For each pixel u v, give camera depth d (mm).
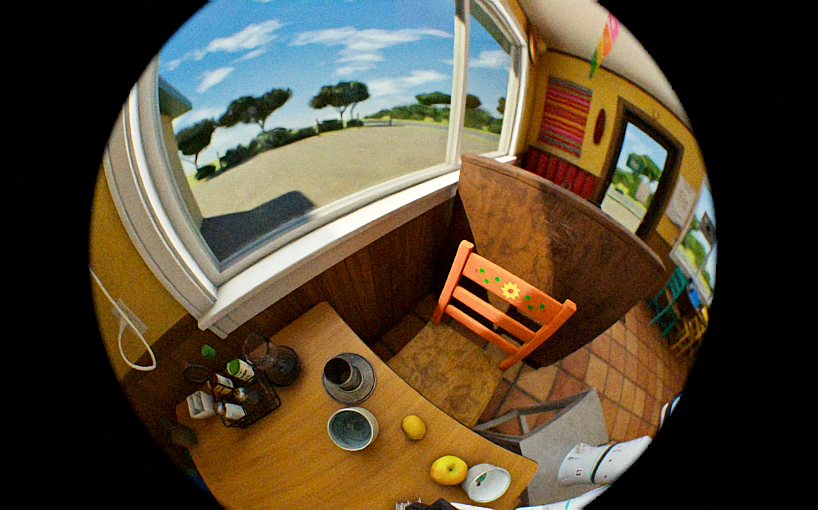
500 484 109
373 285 756
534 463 138
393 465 193
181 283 186
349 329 436
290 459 163
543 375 831
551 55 816
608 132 881
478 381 551
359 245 565
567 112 1163
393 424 267
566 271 545
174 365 161
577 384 692
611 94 563
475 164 648
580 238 457
